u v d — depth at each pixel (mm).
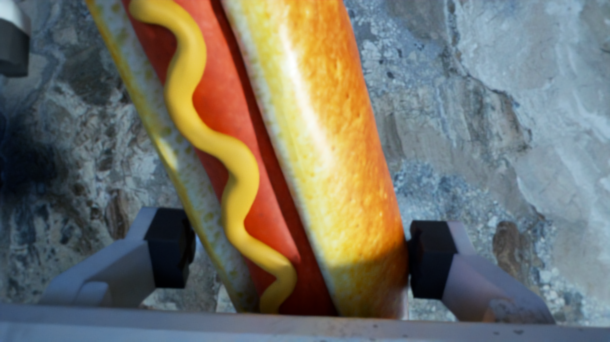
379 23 295
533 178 286
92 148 281
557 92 293
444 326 95
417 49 294
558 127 290
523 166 287
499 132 289
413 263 142
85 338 87
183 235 131
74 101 284
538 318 107
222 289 273
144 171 280
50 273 272
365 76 291
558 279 279
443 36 295
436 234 134
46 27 289
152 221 132
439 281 133
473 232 281
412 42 294
